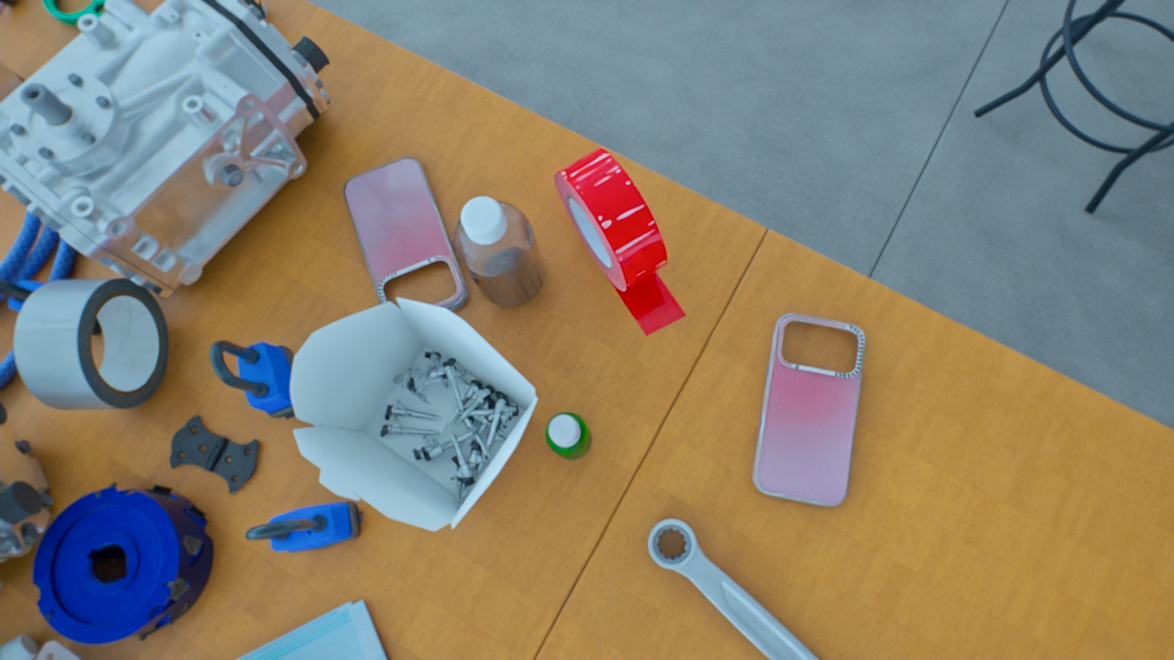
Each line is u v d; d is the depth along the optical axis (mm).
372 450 560
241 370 557
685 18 1766
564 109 1721
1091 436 572
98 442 604
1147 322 1542
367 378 561
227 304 629
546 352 606
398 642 557
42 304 525
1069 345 1537
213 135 530
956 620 544
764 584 556
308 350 491
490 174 647
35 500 536
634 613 555
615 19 1773
